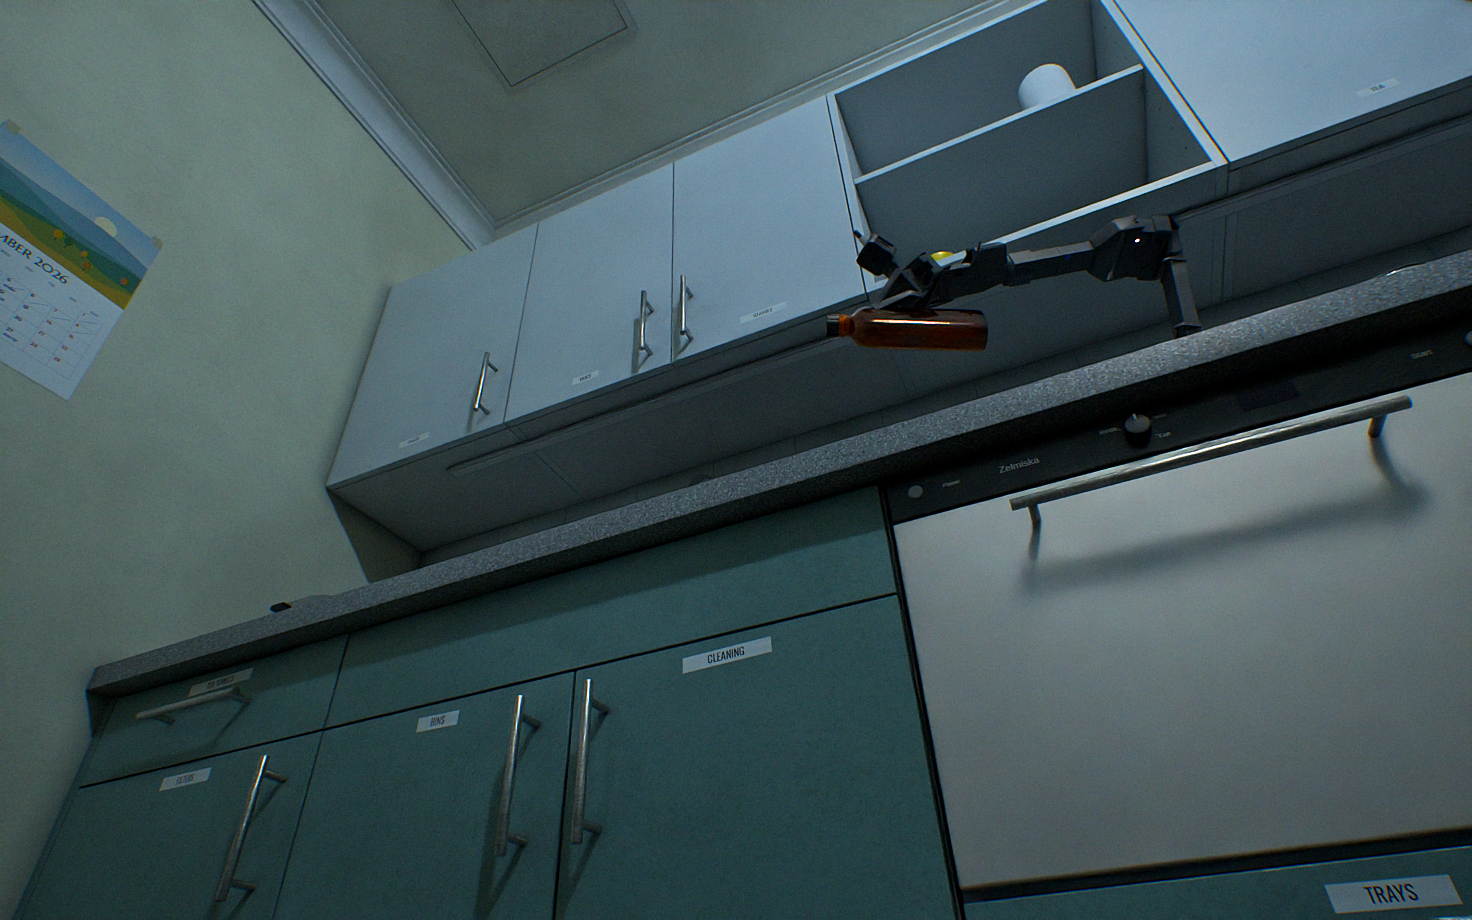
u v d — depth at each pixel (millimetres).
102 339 1489
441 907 869
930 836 707
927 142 1990
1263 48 1398
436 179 2604
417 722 1026
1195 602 717
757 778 801
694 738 853
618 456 1829
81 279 1483
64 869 1152
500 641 1043
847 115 1926
